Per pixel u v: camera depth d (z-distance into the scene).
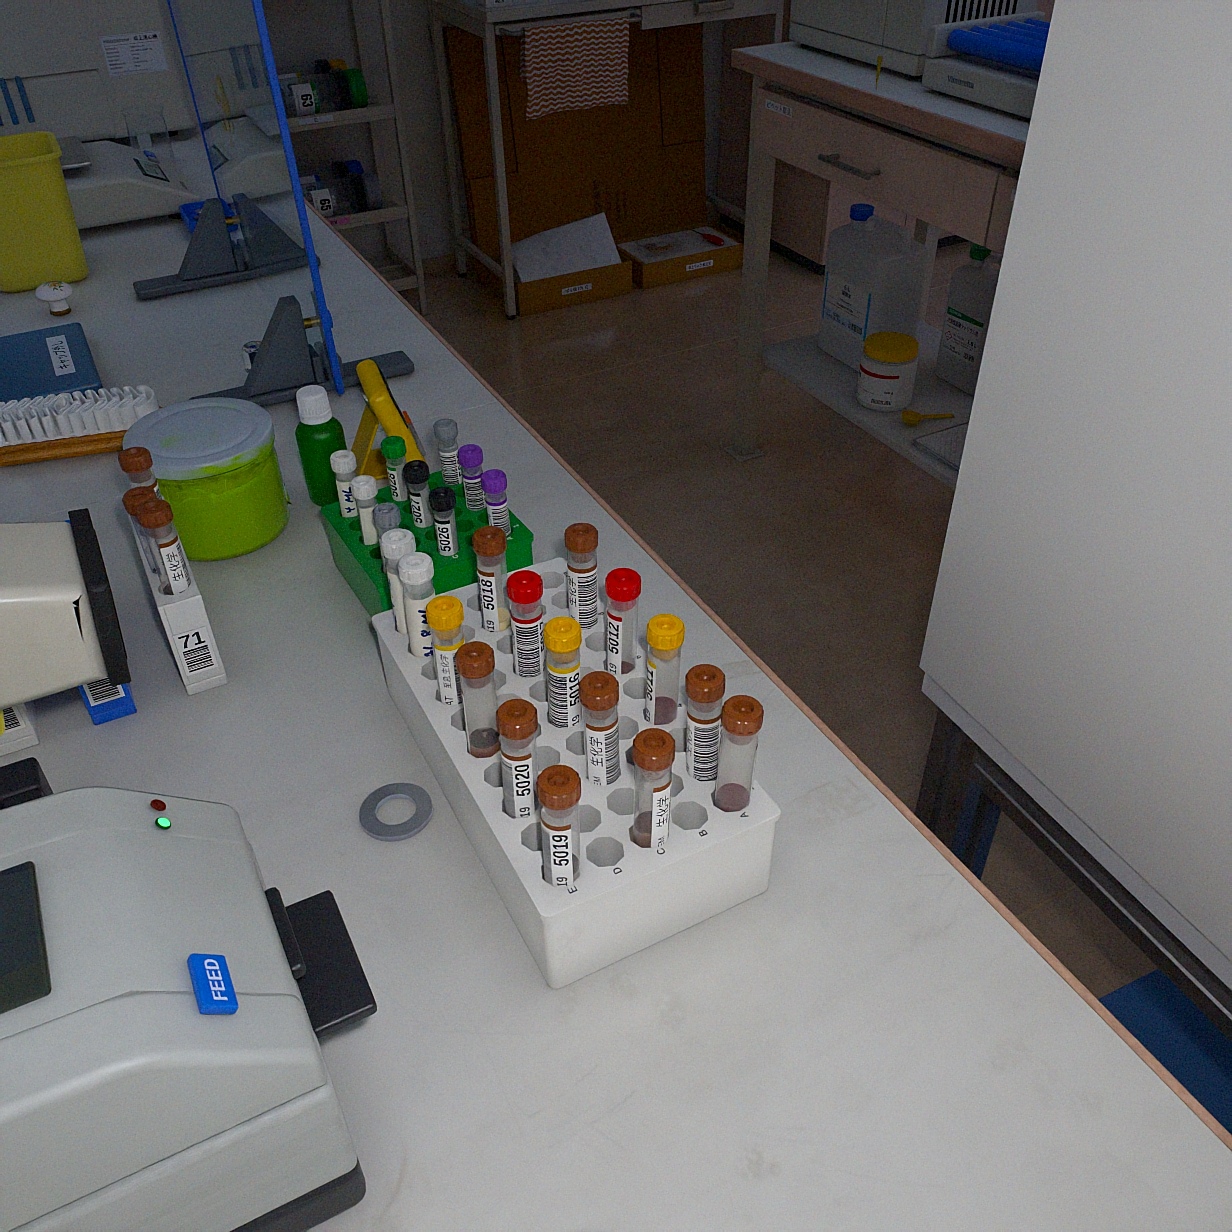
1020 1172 0.414
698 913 0.499
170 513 0.584
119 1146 0.322
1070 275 0.549
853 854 0.536
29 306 1.108
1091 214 0.528
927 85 1.734
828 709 1.849
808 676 1.917
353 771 0.586
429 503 0.692
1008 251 0.583
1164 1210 0.403
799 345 2.415
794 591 2.113
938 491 2.391
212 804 0.421
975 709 0.722
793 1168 0.417
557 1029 0.465
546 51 2.721
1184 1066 1.091
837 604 2.078
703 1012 0.470
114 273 1.177
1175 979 0.642
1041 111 0.538
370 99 2.937
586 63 2.778
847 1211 0.404
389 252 3.308
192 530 0.726
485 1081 0.447
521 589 0.525
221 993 0.337
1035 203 0.557
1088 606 0.601
